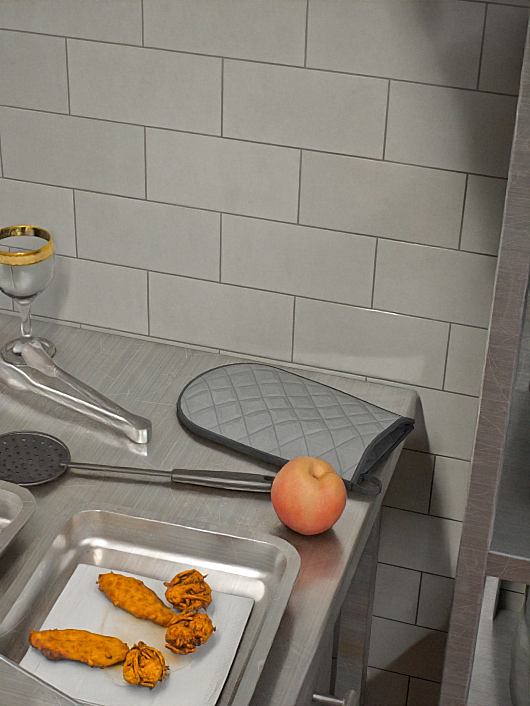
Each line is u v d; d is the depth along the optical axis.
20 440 1.576
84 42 1.610
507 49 1.461
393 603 1.904
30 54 1.640
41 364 1.710
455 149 1.537
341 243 1.642
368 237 1.627
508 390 1.255
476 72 1.484
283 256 1.675
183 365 1.739
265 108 1.582
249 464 1.558
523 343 1.585
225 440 1.580
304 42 1.527
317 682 1.395
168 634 1.264
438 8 1.461
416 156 1.556
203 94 1.597
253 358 1.766
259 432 1.574
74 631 1.281
